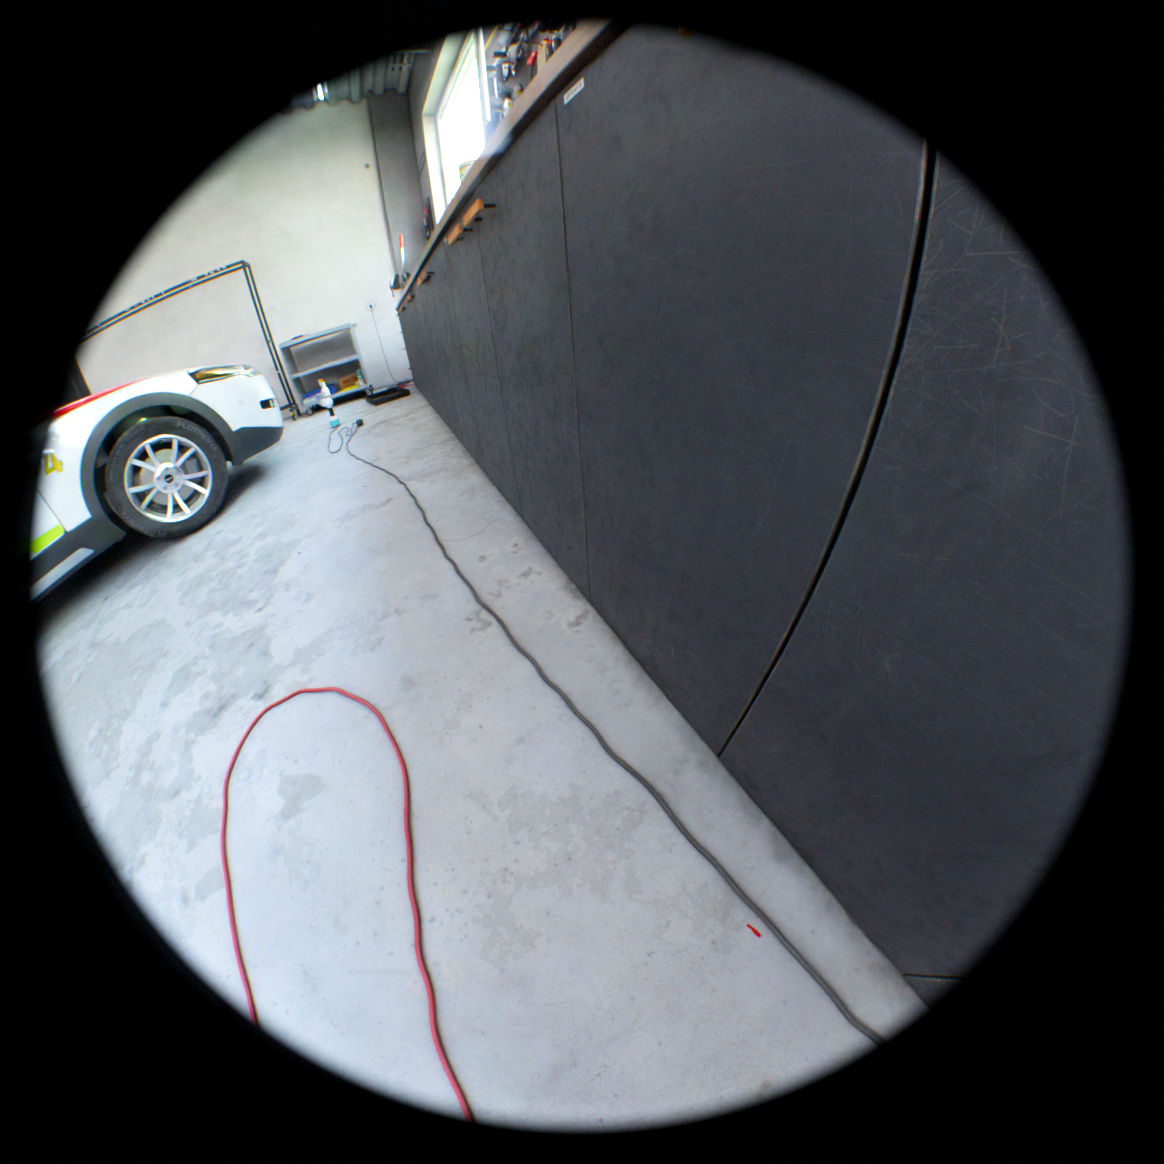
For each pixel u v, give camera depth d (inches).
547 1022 10.90
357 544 44.67
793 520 10.95
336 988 11.02
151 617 35.32
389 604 35.04
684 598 18.80
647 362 14.24
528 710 25.44
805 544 10.83
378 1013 10.44
